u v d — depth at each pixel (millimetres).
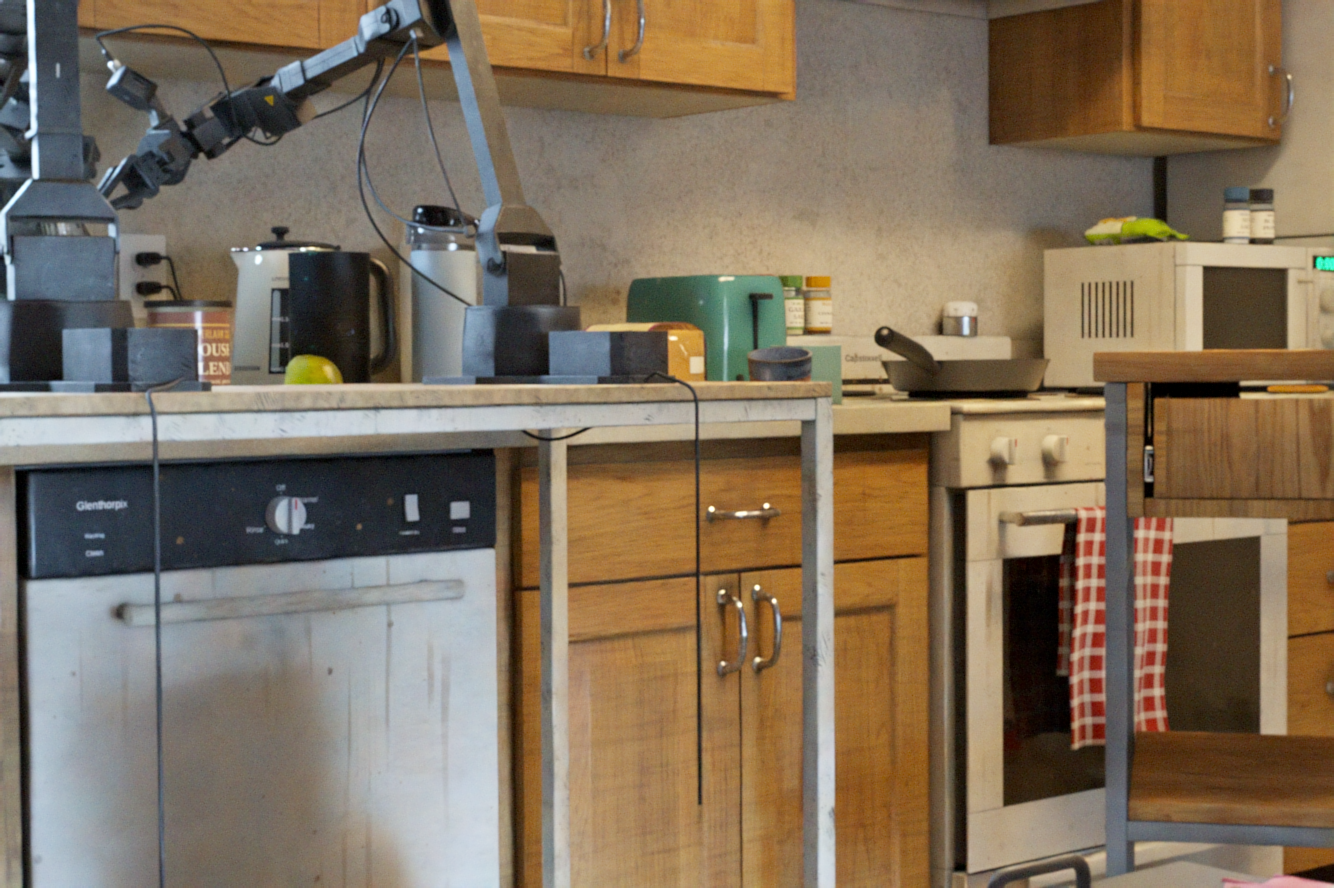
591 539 2820
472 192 3433
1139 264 3895
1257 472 2500
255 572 2528
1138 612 3319
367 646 2623
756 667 2993
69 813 2394
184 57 2890
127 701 2433
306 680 2572
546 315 2340
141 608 2379
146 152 2546
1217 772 2721
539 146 3511
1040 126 4055
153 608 2386
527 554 2758
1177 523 3482
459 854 2712
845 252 3932
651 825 2893
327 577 2587
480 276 3446
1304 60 4167
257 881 2538
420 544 2661
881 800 3161
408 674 2660
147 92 2575
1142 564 3323
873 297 3978
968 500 3184
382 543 2628
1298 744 2913
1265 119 4133
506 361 2335
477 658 2722
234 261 2920
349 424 1972
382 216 3332
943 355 4000
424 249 2748
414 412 2019
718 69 3298
